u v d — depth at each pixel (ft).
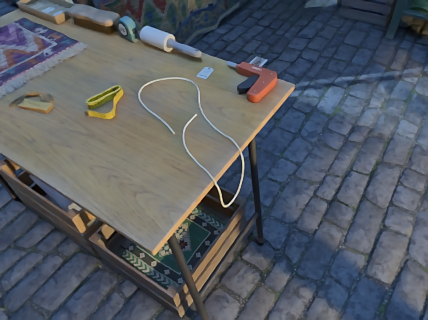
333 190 5.356
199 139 2.712
